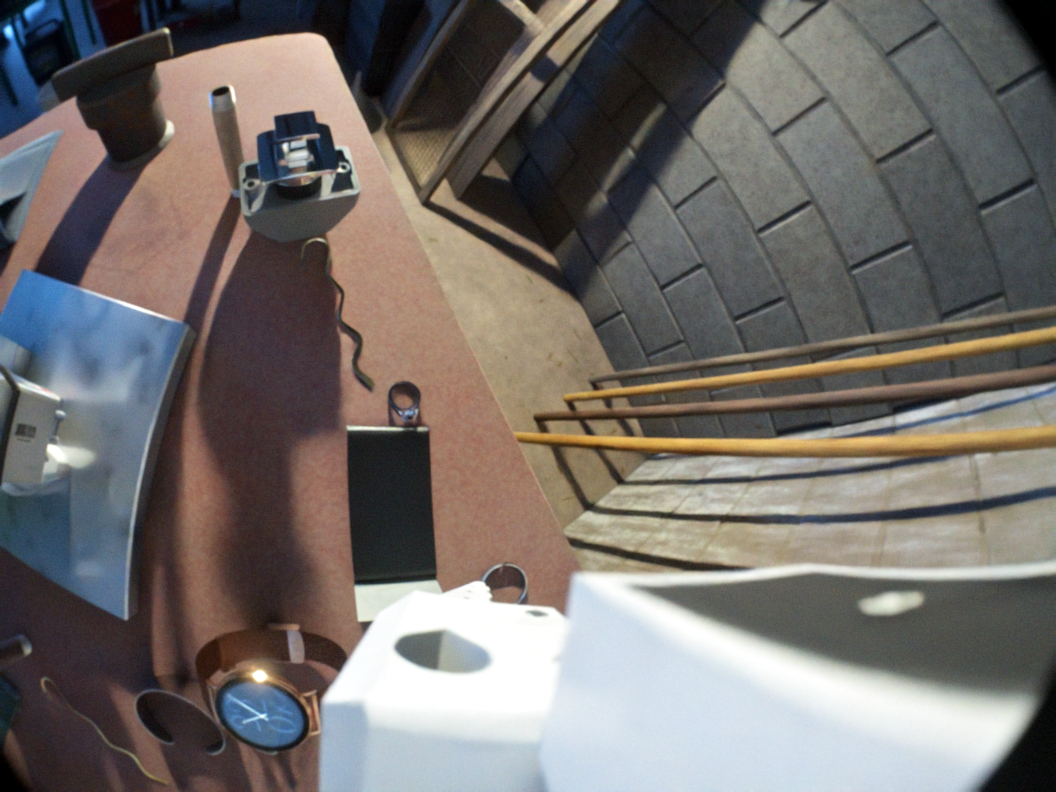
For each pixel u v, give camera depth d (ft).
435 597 0.183
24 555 0.227
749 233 2.663
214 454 0.536
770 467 2.732
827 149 1.731
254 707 0.268
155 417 0.458
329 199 0.625
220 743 0.336
